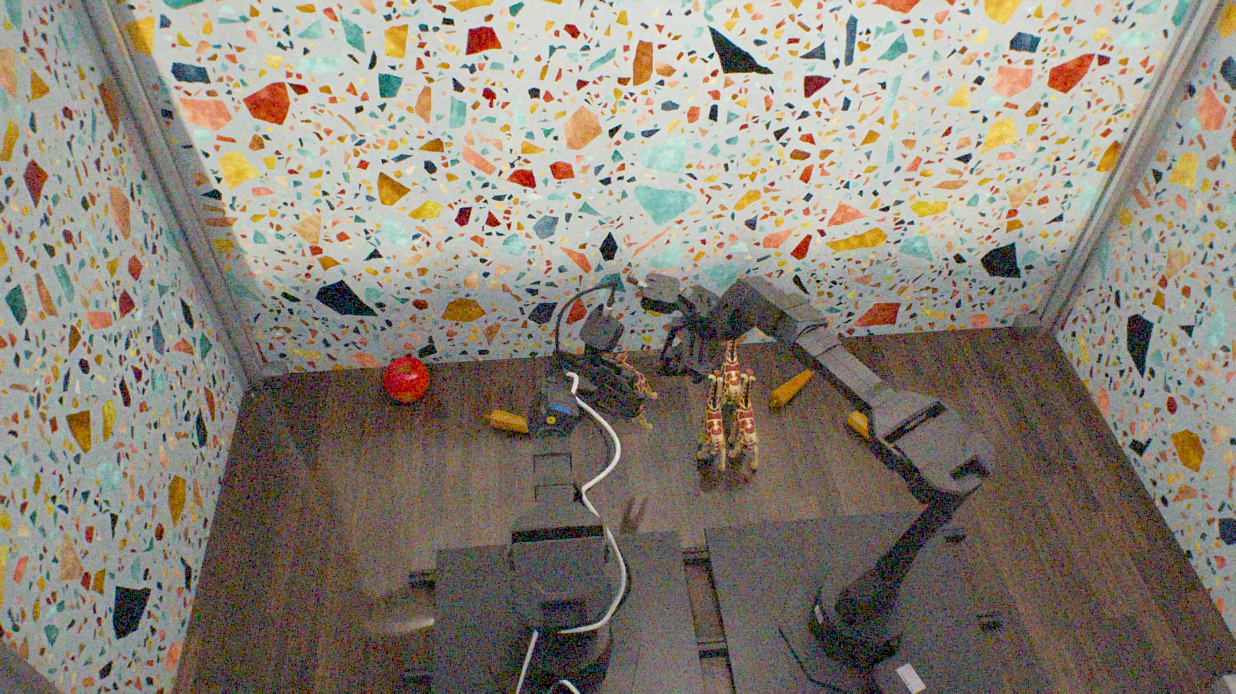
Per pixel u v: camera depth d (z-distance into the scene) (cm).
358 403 158.7
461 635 126.1
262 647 126.9
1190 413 136.9
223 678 123.7
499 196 139.1
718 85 128.5
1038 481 149.3
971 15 124.2
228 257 142.2
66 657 96.5
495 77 123.9
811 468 150.5
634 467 150.1
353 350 160.9
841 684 121.1
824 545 137.2
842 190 145.3
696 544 140.0
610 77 125.8
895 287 163.5
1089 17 126.2
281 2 112.8
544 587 85.4
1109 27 127.7
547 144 132.9
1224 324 128.6
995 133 139.9
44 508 94.5
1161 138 139.0
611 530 141.5
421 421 156.1
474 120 128.6
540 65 123.3
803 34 123.9
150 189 126.2
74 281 103.8
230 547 138.1
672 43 122.9
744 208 146.0
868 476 149.6
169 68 117.6
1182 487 139.7
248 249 141.5
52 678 93.5
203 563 136.1
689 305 117.6
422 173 134.4
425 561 137.1
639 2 118.0
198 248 135.4
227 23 114.0
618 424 156.4
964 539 141.3
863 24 123.6
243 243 140.5
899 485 148.4
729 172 140.3
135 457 116.5
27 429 92.3
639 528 141.9
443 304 154.9
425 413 157.4
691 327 119.2
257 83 120.6
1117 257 152.5
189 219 131.2
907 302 166.9
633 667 122.4
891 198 147.6
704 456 151.9
